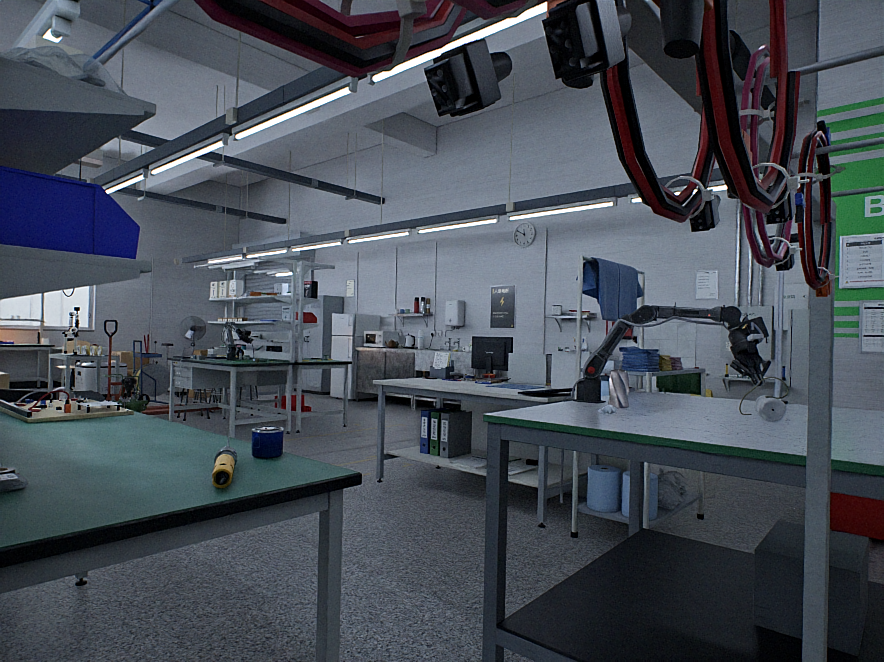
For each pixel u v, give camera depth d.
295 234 11.036
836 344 3.556
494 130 8.341
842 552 1.739
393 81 6.484
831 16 3.605
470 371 7.747
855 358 3.490
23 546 0.836
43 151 1.242
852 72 3.528
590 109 7.326
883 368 3.399
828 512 0.917
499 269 8.234
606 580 2.050
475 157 8.568
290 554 2.831
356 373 9.401
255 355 6.727
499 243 8.242
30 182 0.893
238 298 6.512
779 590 1.709
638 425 1.591
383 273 9.874
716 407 2.086
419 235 9.315
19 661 1.871
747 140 0.396
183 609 2.246
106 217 0.974
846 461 1.166
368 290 10.126
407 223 7.174
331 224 10.871
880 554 3.025
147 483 1.178
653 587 2.001
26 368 10.166
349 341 9.409
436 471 4.652
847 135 3.538
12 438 1.618
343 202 10.642
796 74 0.319
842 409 2.120
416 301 9.136
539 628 1.698
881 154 3.425
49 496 1.071
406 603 2.342
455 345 8.759
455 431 4.173
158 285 11.842
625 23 0.155
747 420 1.750
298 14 0.122
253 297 6.298
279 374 7.220
